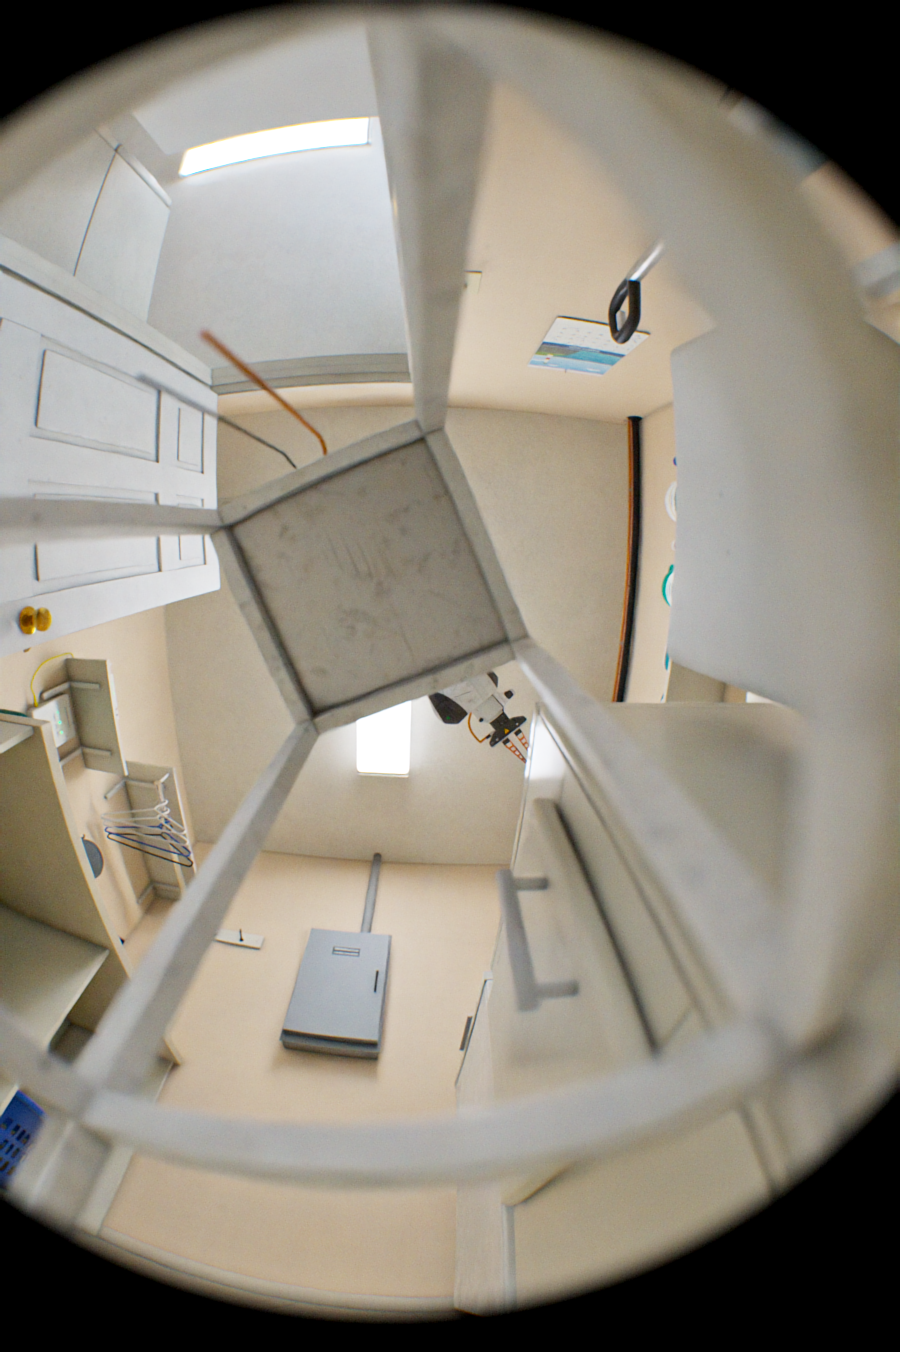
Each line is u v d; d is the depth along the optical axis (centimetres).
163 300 196.6
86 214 78.9
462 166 11.2
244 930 204.0
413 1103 116.1
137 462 123.9
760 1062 7.9
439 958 192.2
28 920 103.5
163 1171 73.0
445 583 69.7
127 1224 46.5
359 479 66.9
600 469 208.2
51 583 93.2
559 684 46.6
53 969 88.8
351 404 205.2
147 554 136.4
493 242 69.8
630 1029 26.0
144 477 129.1
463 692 116.3
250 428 214.8
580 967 35.9
